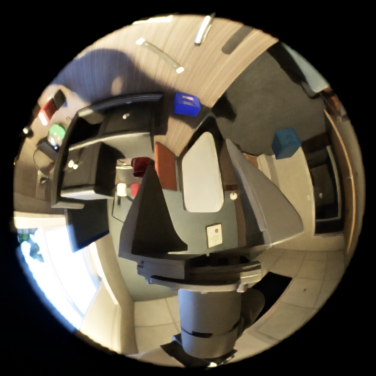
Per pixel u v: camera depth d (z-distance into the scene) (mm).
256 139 1477
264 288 887
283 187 1886
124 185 775
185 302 50
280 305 415
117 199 1178
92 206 490
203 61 92
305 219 1314
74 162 118
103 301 346
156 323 548
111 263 815
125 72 86
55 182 87
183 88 159
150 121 164
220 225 1657
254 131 1265
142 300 958
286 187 1809
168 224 109
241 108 861
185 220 1470
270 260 1552
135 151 204
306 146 1376
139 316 614
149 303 927
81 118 125
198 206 654
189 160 760
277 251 1762
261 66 283
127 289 934
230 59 78
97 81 72
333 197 1873
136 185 887
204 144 563
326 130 527
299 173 1462
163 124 272
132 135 152
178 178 1543
